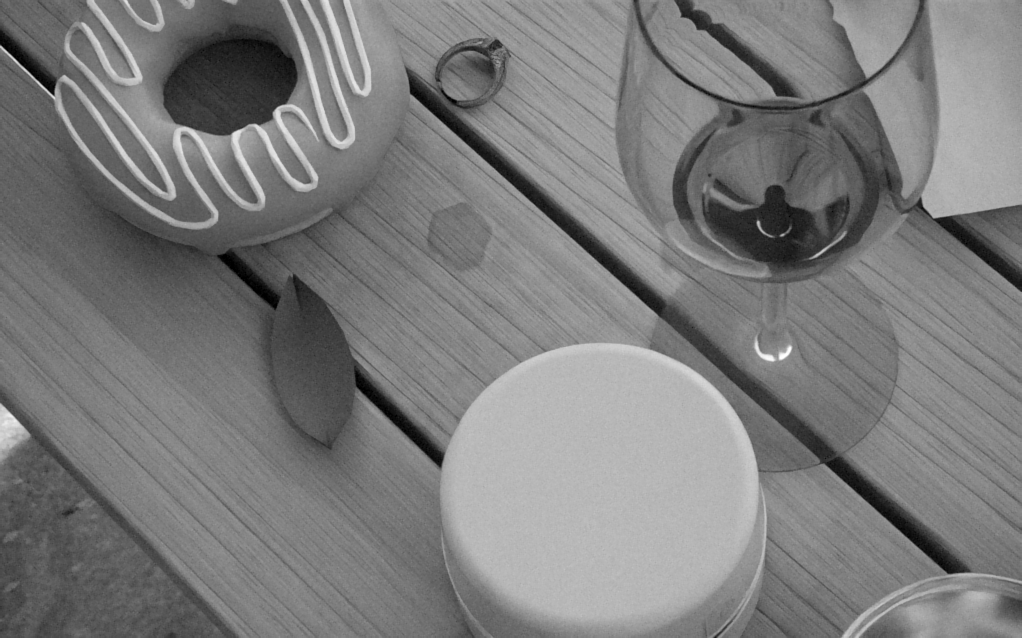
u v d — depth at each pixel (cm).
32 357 79.2
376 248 80.0
